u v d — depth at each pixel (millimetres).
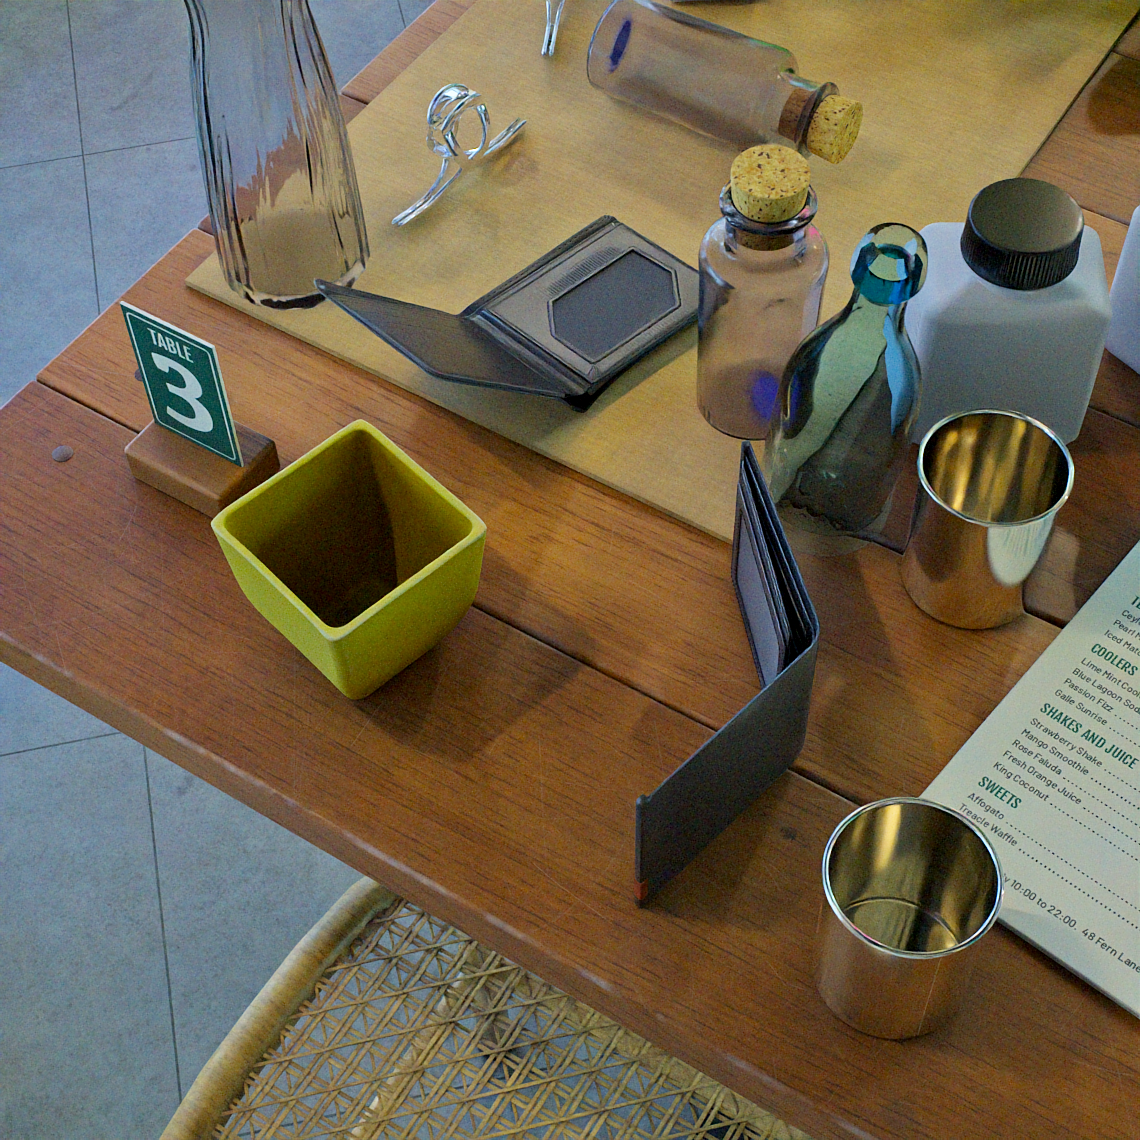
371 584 920
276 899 1659
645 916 817
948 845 768
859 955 736
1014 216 876
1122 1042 779
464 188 1083
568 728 874
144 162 2227
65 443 983
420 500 863
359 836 844
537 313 1009
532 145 1103
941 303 888
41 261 2134
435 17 1181
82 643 909
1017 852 826
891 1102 766
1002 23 1157
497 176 1088
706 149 1097
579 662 896
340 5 2391
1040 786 845
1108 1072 772
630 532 940
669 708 880
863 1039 782
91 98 2297
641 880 798
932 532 863
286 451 977
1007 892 815
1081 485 951
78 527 951
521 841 840
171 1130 1073
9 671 1808
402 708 883
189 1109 1078
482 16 1174
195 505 950
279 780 862
